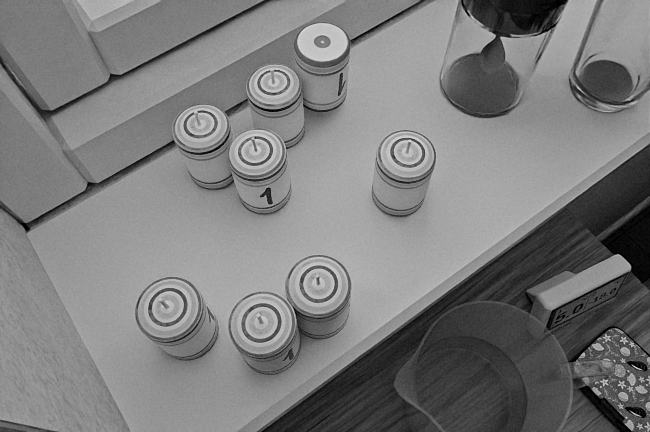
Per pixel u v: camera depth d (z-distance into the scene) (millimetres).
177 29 402
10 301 295
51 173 398
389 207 410
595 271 552
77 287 401
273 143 381
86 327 389
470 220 419
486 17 371
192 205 428
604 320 601
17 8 321
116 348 382
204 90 428
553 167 437
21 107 343
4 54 341
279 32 432
